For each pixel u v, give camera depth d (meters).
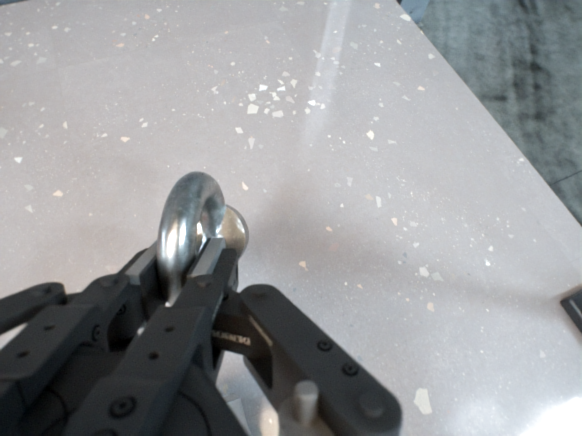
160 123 0.328
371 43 0.397
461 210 0.309
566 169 1.441
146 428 0.055
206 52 0.373
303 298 0.266
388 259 0.284
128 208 0.288
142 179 0.301
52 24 0.377
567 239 0.303
